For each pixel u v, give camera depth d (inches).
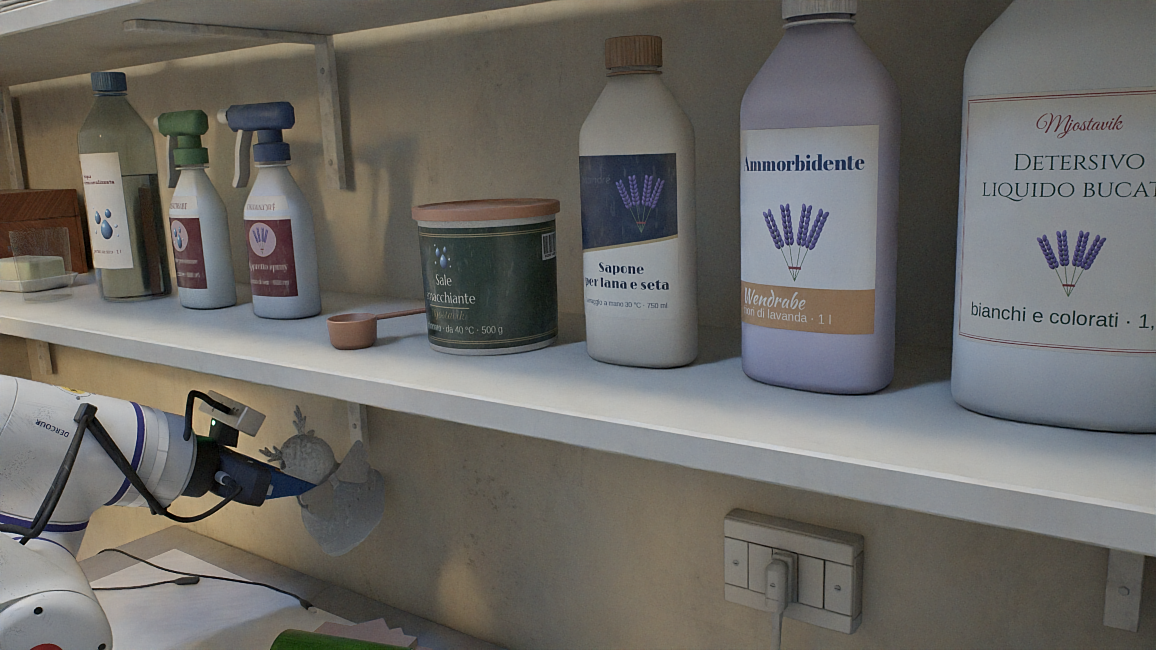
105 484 32.39
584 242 26.39
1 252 49.56
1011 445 18.50
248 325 34.89
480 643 40.68
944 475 17.14
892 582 29.77
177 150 37.99
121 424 32.77
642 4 31.17
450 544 41.86
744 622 33.38
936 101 26.29
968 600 28.42
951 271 26.92
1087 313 18.61
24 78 52.76
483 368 26.70
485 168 36.54
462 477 40.58
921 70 26.37
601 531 36.52
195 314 37.81
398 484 43.20
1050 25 18.19
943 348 26.84
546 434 22.63
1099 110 17.82
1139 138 17.60
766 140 22.32
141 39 38.07
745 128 22.90
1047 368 19.21
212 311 38.37
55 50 40.38
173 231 38.76
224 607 44.71
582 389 24.01
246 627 42.66
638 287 25.38
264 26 35.90
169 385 53.56
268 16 33.33
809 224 21.96
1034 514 16.28
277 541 50.01
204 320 36.34
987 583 27.98
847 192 21.37
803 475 18.79
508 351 28.25
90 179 40.53
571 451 36.65
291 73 42.25
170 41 39.17
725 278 31.26
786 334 22.88
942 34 25.86
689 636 34.94
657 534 34.93
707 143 30.72
